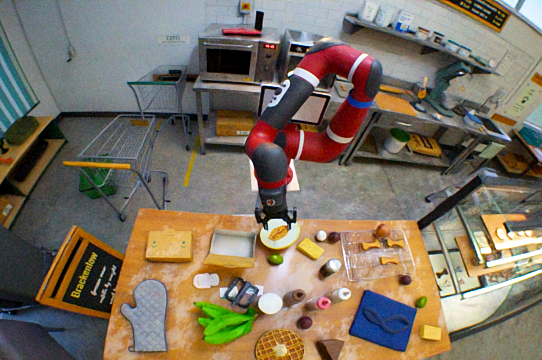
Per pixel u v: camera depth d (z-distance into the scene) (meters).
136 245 0.882
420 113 2.009
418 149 2.588
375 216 2.200
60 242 1.588
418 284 0.895
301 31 1.831
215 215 1.033
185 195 2.104
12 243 0.999
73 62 2.019
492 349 1.274
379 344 0.707
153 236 0.854
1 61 1.407
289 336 0.713
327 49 0.607
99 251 1.127
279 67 2.031
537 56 1.665
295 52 1.608
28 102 1.935
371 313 0.791
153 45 1.999
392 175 2.629
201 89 1.761
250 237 0.980
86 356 1.074
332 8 1.717
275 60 1.655
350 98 0.672
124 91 2.435
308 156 0.904
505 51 1.744
